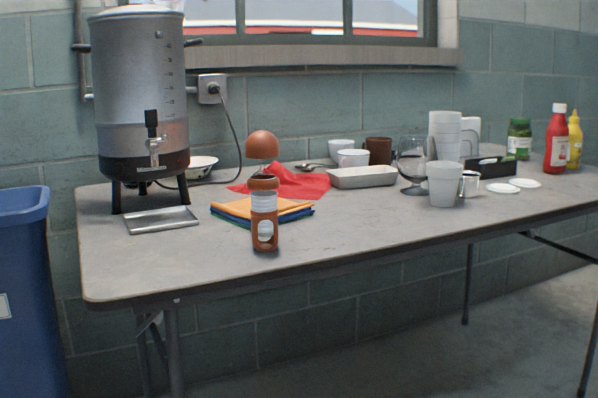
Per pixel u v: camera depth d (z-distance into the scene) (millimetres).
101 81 992
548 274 2361
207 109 1461
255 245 848
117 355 1519
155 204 1144
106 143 1027
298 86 1565
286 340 1775
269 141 796
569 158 1436
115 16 940
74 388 1481
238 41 1569
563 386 1551
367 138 1468
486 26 1827
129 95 985
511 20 1876
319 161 1587
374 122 1713
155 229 954
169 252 852
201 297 781
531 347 1806
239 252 848
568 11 2013
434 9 1848
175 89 1039
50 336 1165
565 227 2335
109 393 1536
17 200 1253
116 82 979
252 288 815
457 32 1784
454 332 1956
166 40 995
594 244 2501
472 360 1755
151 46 975
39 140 1280
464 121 1599
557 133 1345
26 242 1069
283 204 1062
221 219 1027
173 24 1005
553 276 2386
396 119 1748
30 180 1294
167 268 785
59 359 1205
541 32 1964
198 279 744
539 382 1588
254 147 793
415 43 1849
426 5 1845
